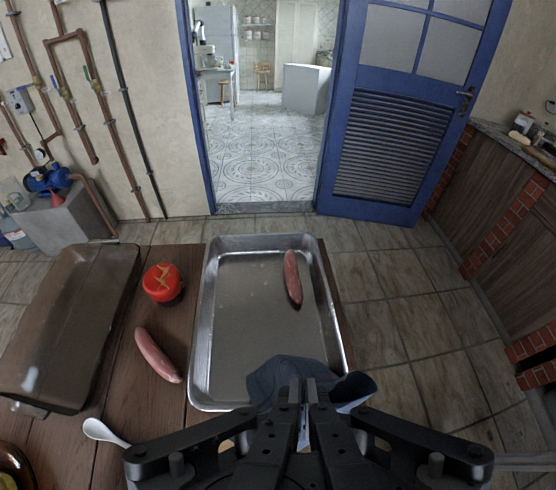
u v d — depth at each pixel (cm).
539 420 68.9
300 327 39.4
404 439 6.3
